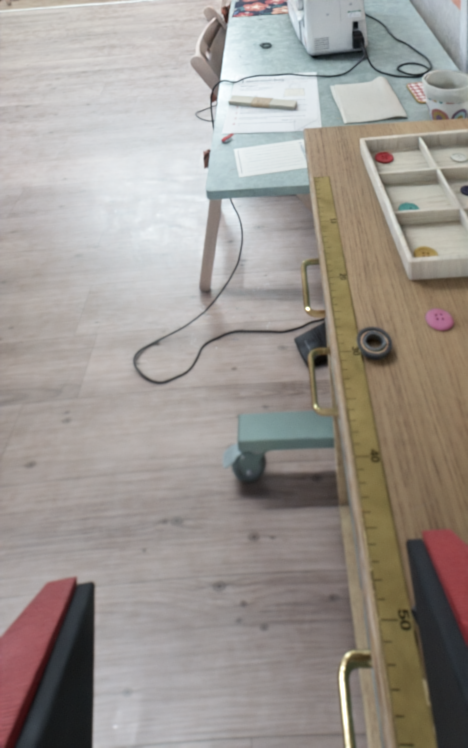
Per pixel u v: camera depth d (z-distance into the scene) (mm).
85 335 1905
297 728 1167
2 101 3445
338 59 1740
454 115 1339
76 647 70
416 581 73
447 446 576
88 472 1549
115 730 1189
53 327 1947
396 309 711
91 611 75
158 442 1591
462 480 552
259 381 1710
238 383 1710
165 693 1216
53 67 3825
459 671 61
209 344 1829
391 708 443
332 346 675
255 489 1476
